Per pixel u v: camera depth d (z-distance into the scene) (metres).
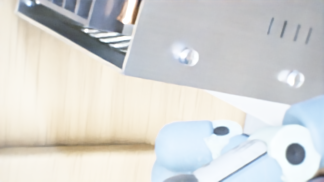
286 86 0.280
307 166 0.190
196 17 0.252
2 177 0.327
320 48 0.283
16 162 0.329
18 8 0.321
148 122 0.372
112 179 0.356
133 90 0.362
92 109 0.354
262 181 0.185
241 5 0.260
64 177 0.343
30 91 0.336
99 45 0.289
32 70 0.334
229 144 0.221
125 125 0.366
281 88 0.279
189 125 0.228
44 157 0.335
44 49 0.334
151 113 0.371
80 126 0.353
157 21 0.245
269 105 0.321
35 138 0.344
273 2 0.266
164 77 0.253
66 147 0.348
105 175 0.353
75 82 0.346
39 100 0.339
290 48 0.276
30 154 0.333
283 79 0.279
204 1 0.252
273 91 0.278
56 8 0.288
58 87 0.342
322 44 0.283
